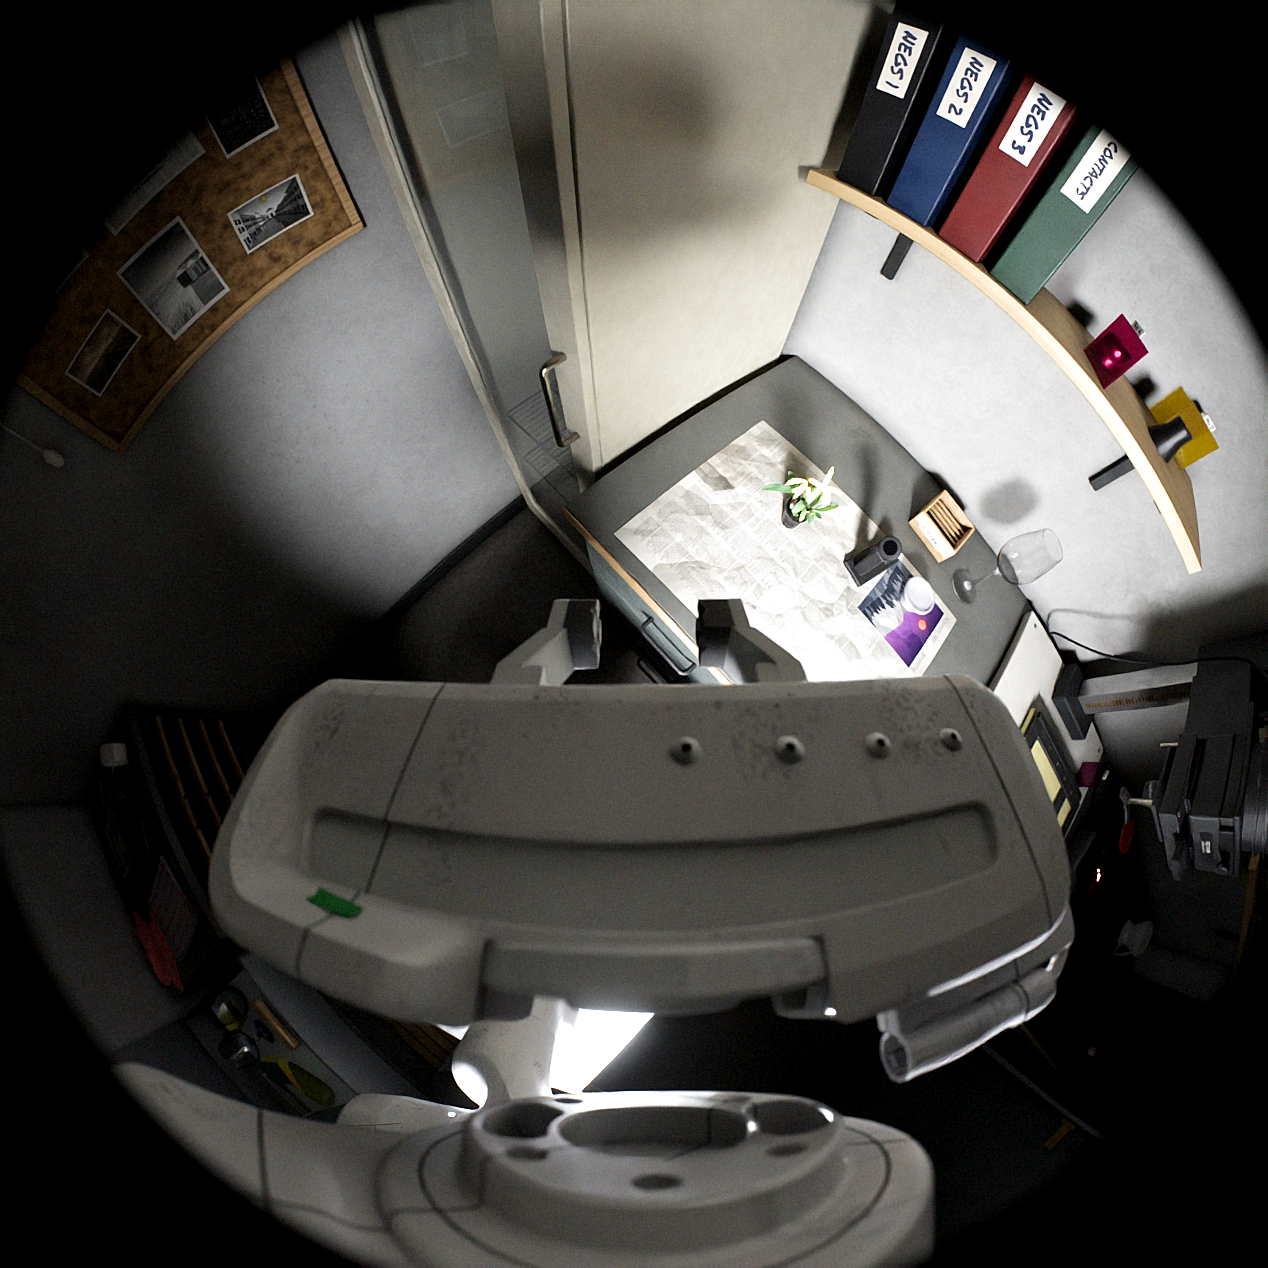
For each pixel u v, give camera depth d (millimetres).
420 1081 840
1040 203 103
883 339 540
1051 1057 373
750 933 50
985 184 129
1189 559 171
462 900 56
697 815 67
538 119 135
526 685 92
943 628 611
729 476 650
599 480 642
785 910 55
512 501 1510
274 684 1107
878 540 638
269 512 697
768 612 605
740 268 422
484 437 1118
